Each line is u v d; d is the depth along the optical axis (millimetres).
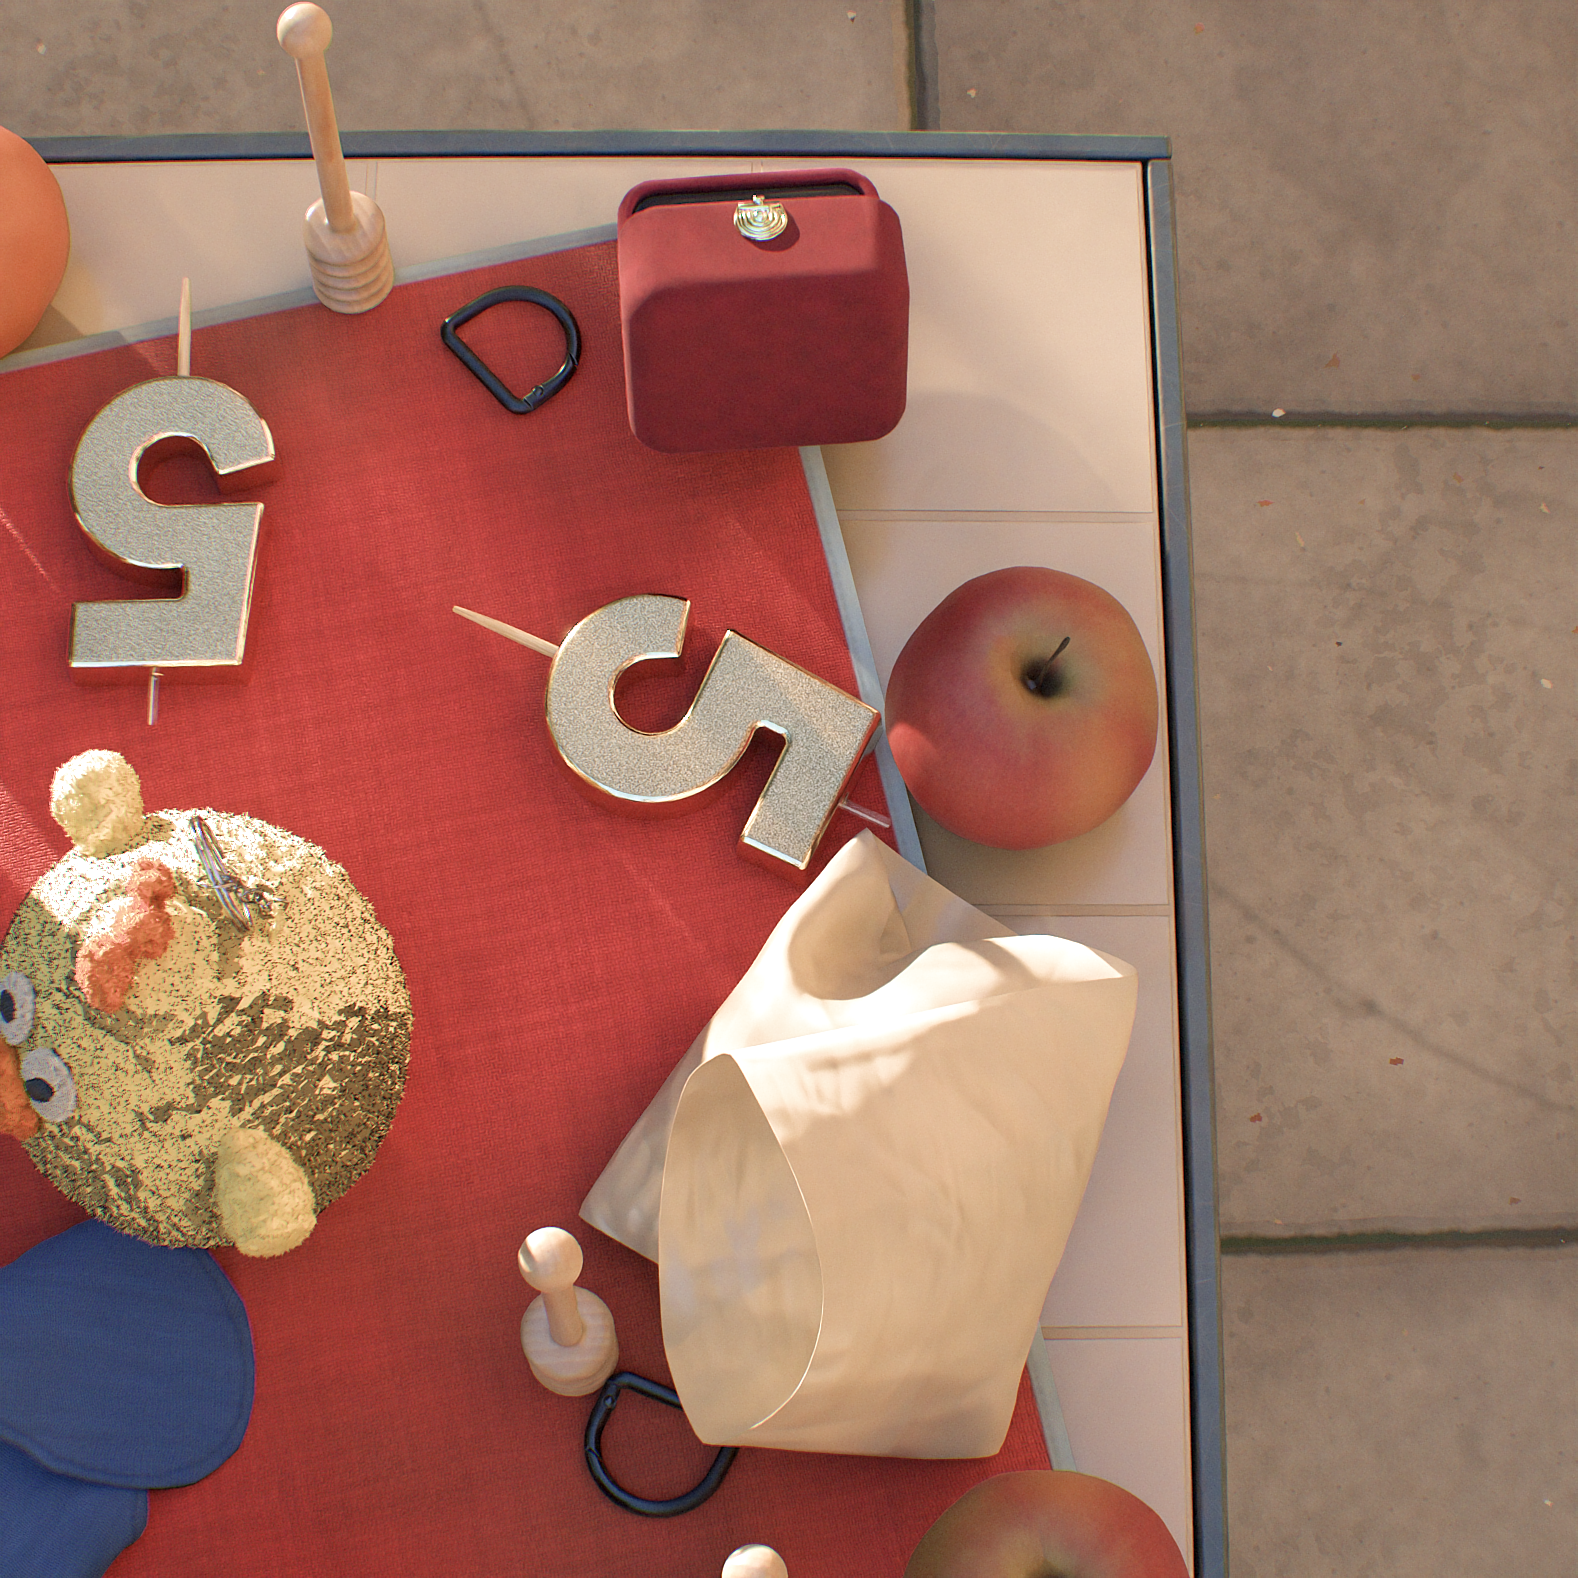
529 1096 740
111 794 673
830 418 748
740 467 790
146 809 759
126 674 762
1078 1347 729
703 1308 695
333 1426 716
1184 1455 722
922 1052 675
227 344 797
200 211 812
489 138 820
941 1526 671
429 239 811
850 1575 708
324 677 770
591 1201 720
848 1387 658
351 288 788
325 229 779
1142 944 759
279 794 761
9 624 773
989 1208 674
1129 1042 751
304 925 670
